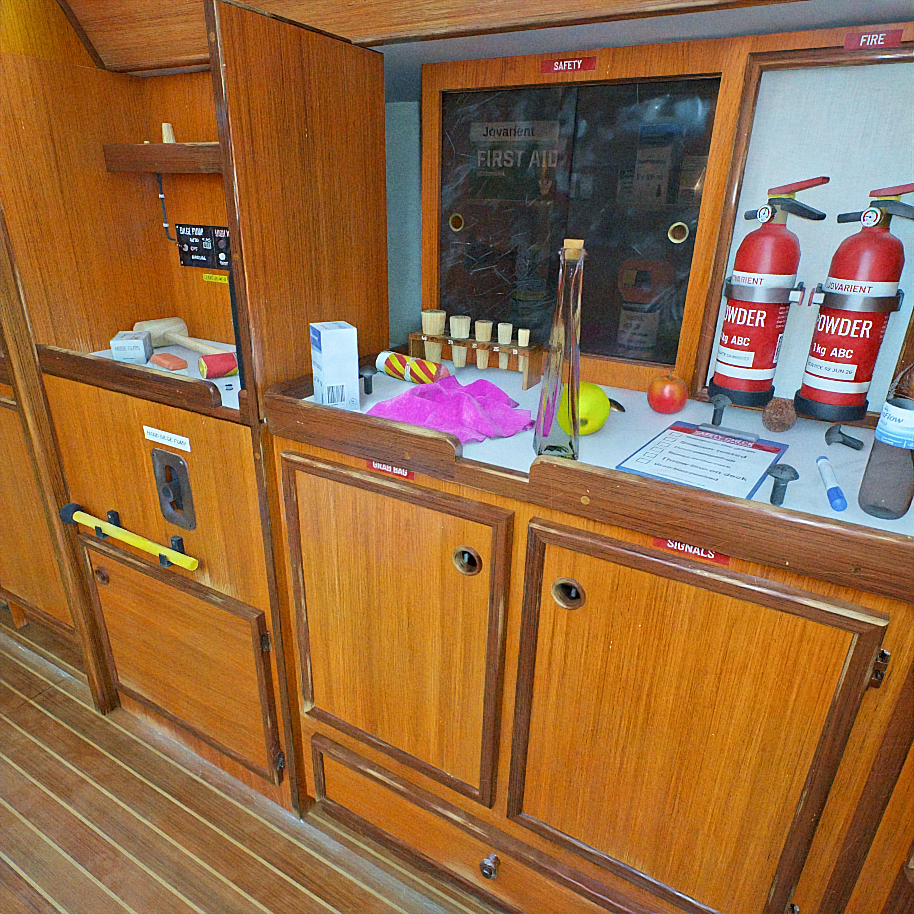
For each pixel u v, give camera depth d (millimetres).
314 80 915
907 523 656
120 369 1103
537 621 799
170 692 1381
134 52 1176
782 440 877
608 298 1403
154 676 1395
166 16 1082
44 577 1567
